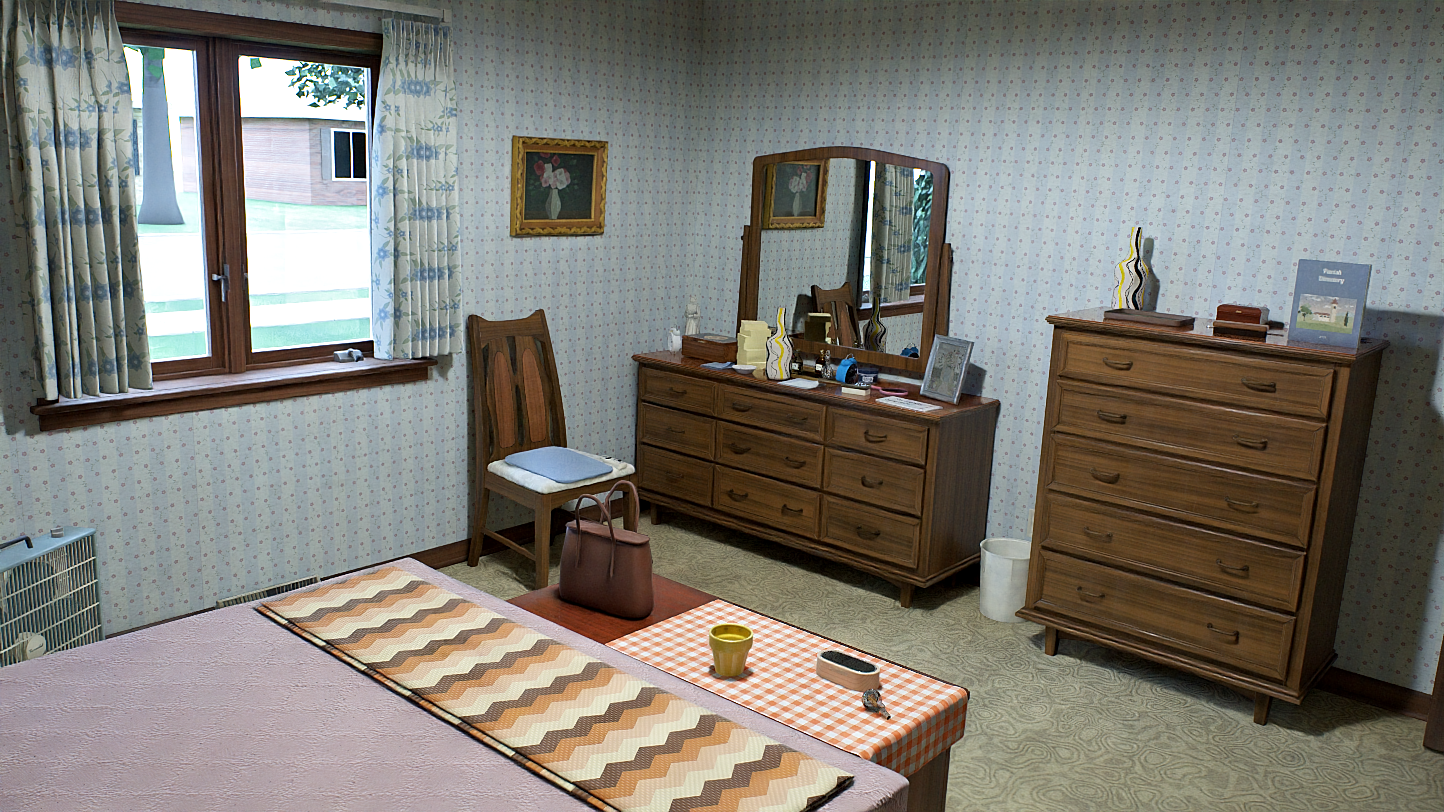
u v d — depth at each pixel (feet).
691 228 17.846
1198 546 11.767
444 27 13.302
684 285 17.945
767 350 15.290
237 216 12.705
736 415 15.736
